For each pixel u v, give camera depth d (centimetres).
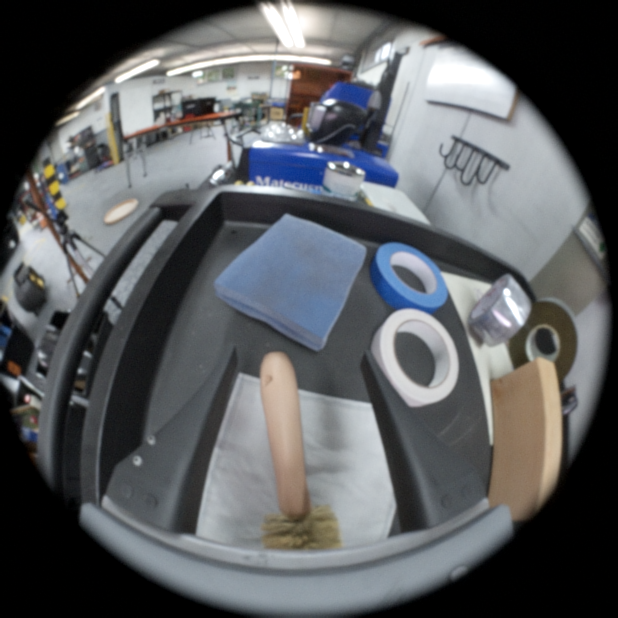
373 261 27.1
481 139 61.5
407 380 17.0
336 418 16.8
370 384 8.5
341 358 20.2
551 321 14.7
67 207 157.7
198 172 198.1
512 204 55.8
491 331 19.6
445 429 16.7
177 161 229.0
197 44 170.4
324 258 20.8
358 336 21.9
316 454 14.8
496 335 19.1
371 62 219.2
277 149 74.0
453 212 105.2
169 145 313.2
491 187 67.6
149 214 21.7
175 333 19.0
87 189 191.1
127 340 12.2
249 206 27.6
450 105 73.6
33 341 56.1
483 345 23.7
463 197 93.0
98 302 14.6
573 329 10.3
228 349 9.1
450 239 28.5
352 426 16.5
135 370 13.1
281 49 330.6
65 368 9.6
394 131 175.2
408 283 28.0
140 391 13.5
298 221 24.1
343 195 49.0
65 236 45.6
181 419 5.4
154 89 212.4
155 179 187.7
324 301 17.7
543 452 6.7
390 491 12.9
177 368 17.1
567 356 11.1
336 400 17.7
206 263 24.7
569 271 21.3
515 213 55.3
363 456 14.9
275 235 21.9
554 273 27.7
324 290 18.4
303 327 16.1
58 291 83.3
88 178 234.0
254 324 21.0
